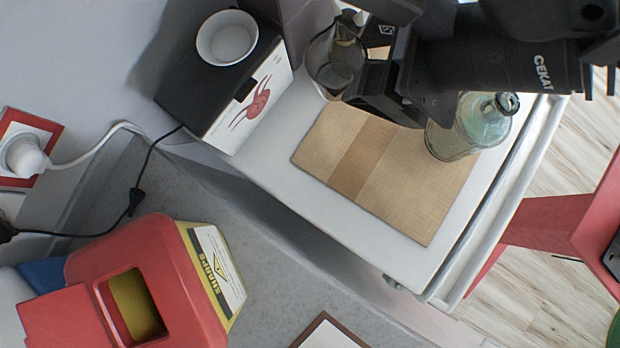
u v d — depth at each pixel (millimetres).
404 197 488
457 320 1274
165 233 259
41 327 192
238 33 367
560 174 1336
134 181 436
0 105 223
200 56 368
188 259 268
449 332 749
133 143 441
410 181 491
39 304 199
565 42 147
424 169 493
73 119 327
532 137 529
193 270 267
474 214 511
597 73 1391
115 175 437
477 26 180
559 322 1264
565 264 1293
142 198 420
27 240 341
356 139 498
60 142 325
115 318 256
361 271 851
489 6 138
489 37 176
